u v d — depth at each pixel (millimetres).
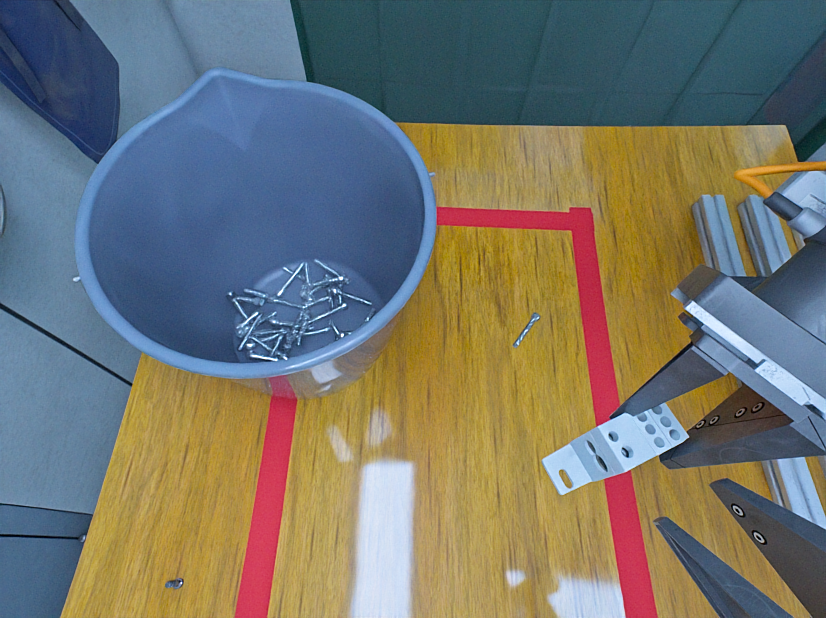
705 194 833
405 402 679
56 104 768
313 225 704
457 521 621
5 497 860
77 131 813
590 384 696
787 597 603
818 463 664
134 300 488
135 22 1129
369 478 638
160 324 516
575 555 610
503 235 794
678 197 830
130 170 510
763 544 315
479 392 687
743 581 275
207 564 598
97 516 618
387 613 582
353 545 608
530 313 739
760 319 256
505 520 623
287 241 721
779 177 848
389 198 587
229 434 657
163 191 553
